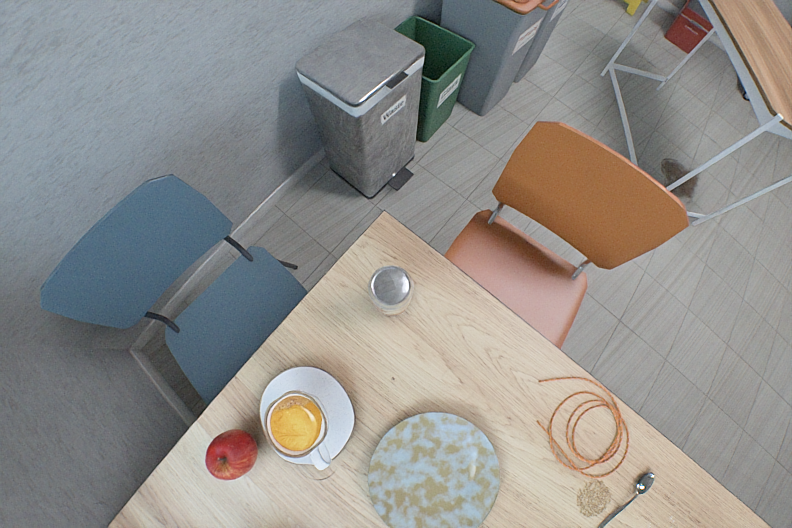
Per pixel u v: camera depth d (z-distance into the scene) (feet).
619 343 4.019
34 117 1.509
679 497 1.409
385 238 1.829
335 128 3.365
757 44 2.545
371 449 1.508
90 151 1.972
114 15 1.540
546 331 2.630
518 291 2.747
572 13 6.045
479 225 2.905
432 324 1.694
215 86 2.545
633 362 3.943
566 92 5.284
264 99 3.118
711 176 4.876
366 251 1.805
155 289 2.213
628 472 1.463
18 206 1.710
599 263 2.511
